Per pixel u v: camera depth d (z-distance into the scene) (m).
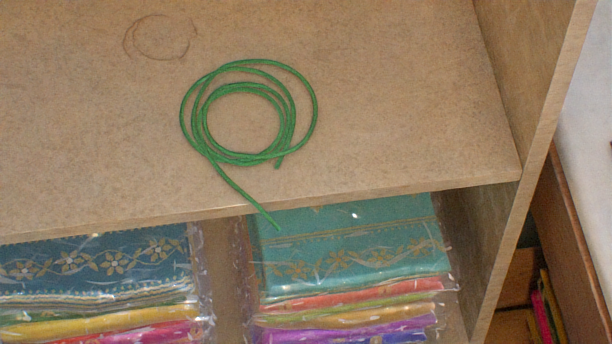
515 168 1.097
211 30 1.176
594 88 1.124
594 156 1.082
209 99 1.119
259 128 1.114
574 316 1.163
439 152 1.104
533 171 1.099
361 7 1.197
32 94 1.128
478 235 1.303
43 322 1.228
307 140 1.105
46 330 1.226
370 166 1.094
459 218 1.387
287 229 1.301
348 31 1.180
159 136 1.106
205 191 1.075
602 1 1.183
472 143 1.111
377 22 1.187
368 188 1.081
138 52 1.159
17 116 1.114
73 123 1.111
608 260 1.025
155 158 1.092
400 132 1.115
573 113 1.108
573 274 1.150
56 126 1.109
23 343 1.232
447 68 1.158
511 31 1.079
